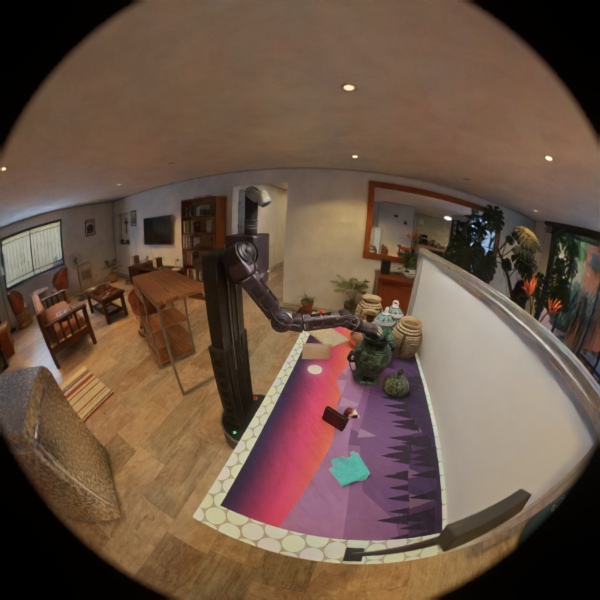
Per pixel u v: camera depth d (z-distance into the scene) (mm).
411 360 1290
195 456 1130
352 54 462
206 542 485
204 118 1086
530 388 274
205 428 1409
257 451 680
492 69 195
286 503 470
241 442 711
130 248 4462
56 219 2374
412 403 929
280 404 944
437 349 1027
